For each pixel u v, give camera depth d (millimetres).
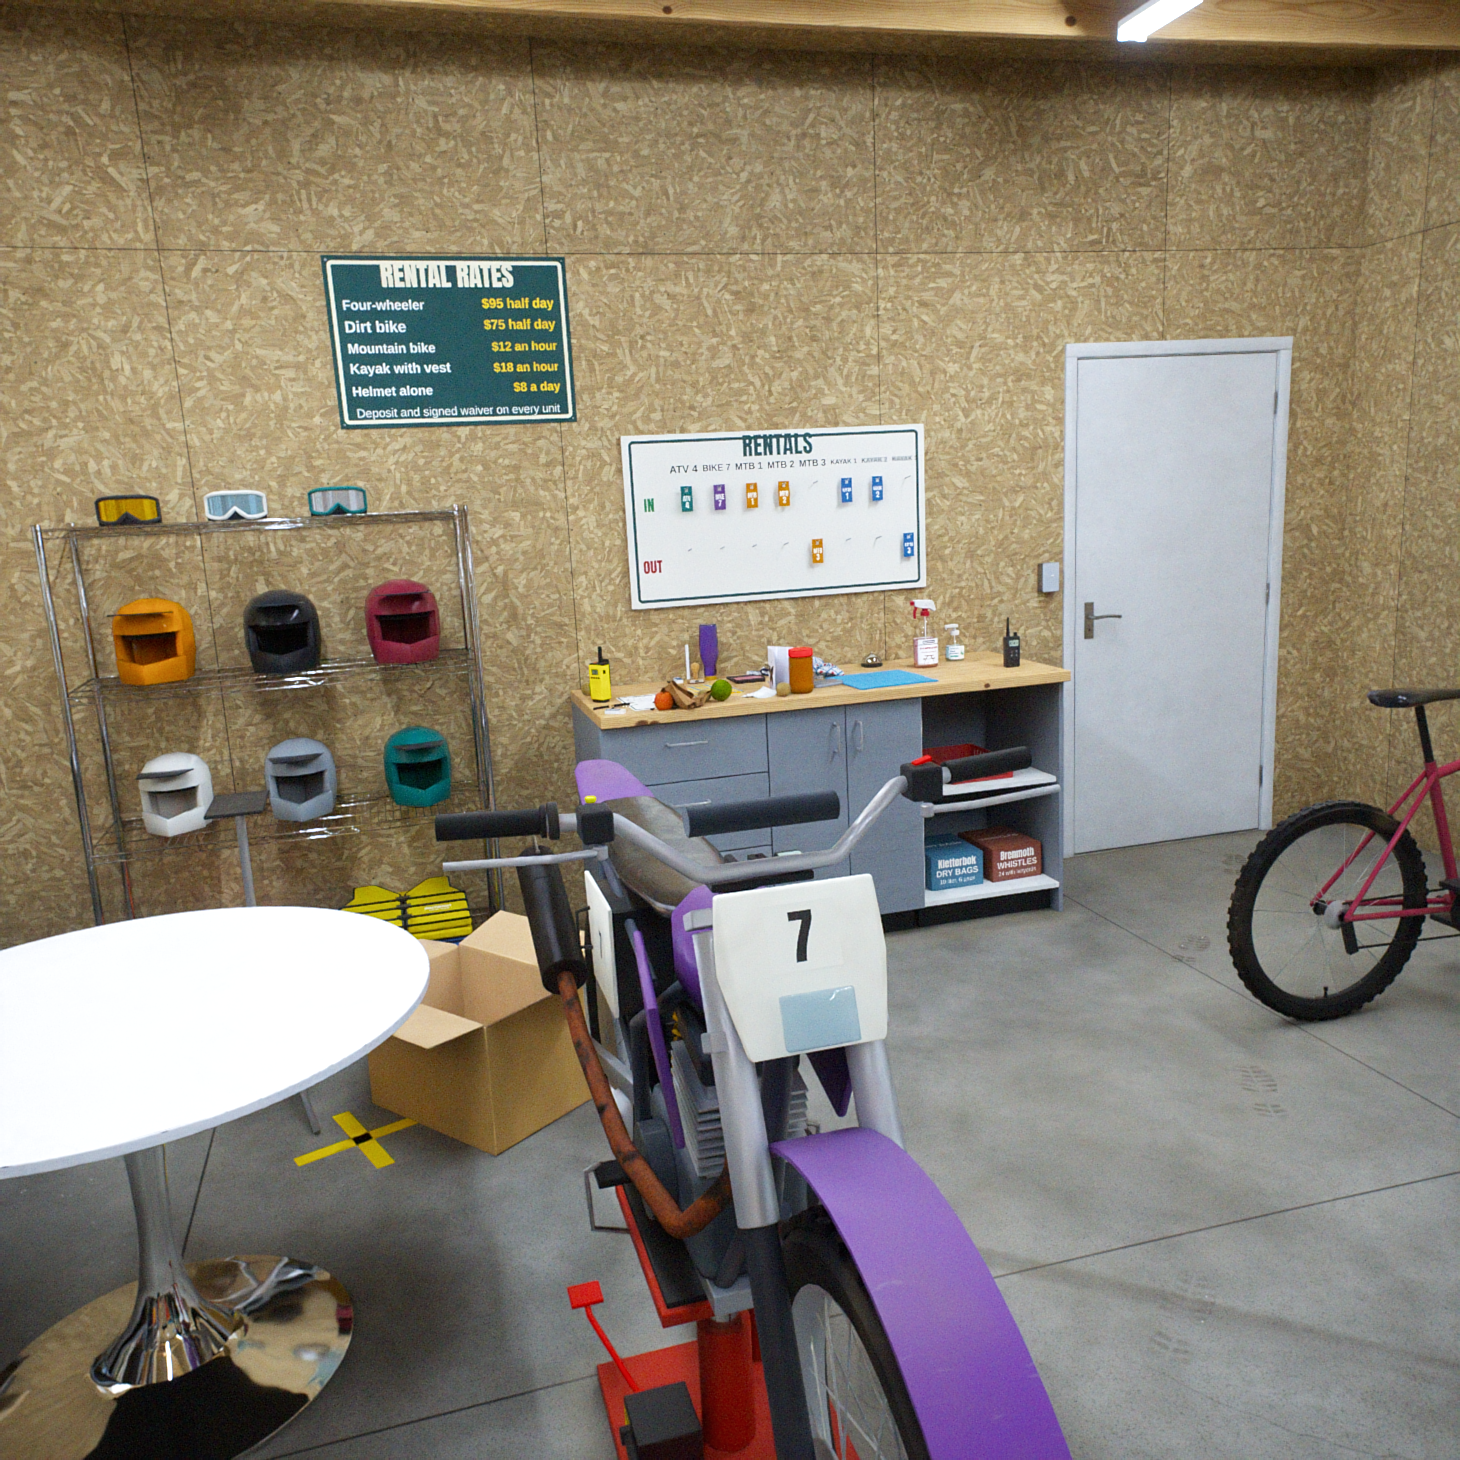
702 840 2197
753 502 4545
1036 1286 2515
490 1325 2483
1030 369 4803
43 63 3753
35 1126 1859
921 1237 1221
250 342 4030
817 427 4607
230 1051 2070
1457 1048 3429
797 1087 1771
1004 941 4336
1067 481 4917
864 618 4794
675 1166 1916
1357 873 4866
